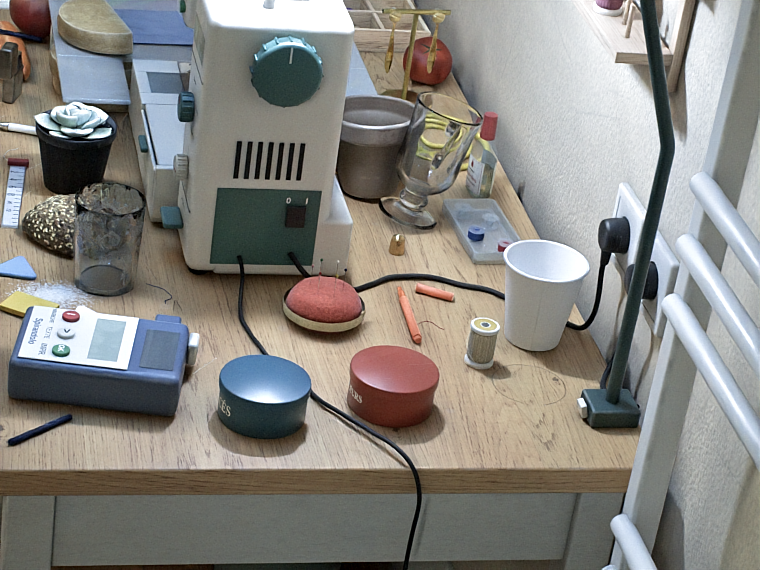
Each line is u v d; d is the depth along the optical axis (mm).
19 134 2421
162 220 2188
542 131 2438
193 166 2126
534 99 2471
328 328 2097
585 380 2106
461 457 1951
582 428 2025
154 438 1909
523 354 2135
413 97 2657
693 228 1776
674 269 2005
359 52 2776
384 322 2153
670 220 2033
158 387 1921
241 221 2153
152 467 1868
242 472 1886
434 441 1969
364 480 1919
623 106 2170
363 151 2343
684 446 1985
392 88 2686
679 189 2011
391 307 2183
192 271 2187
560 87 2376
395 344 2117
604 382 2096
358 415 1988
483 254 2316
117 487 1867
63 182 2289
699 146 1963
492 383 2076
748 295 1845
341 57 2082
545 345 2140
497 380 2082
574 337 2180
